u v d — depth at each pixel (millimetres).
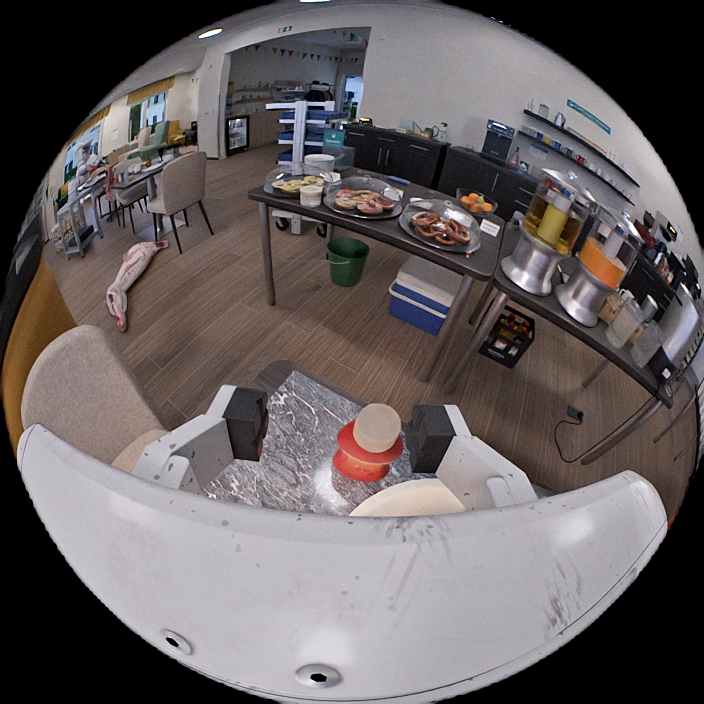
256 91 4248
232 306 1720
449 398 1475
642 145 876
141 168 1792
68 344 419
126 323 1485
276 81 4364
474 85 1943
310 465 451
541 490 449
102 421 547
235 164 4024
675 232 1168
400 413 1387
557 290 911
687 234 1037
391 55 2012
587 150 1741
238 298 1774
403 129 2506
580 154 1844
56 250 2054
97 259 1981
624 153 1341
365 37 3424
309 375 568
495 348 1617
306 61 4514
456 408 90
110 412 565
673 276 1563
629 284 1993
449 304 1552
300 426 495
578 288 806
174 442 59
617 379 1762
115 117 3356
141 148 4158
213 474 72
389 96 2504
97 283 1746
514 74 1542
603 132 1374
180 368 1376
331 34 3223
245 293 1812
